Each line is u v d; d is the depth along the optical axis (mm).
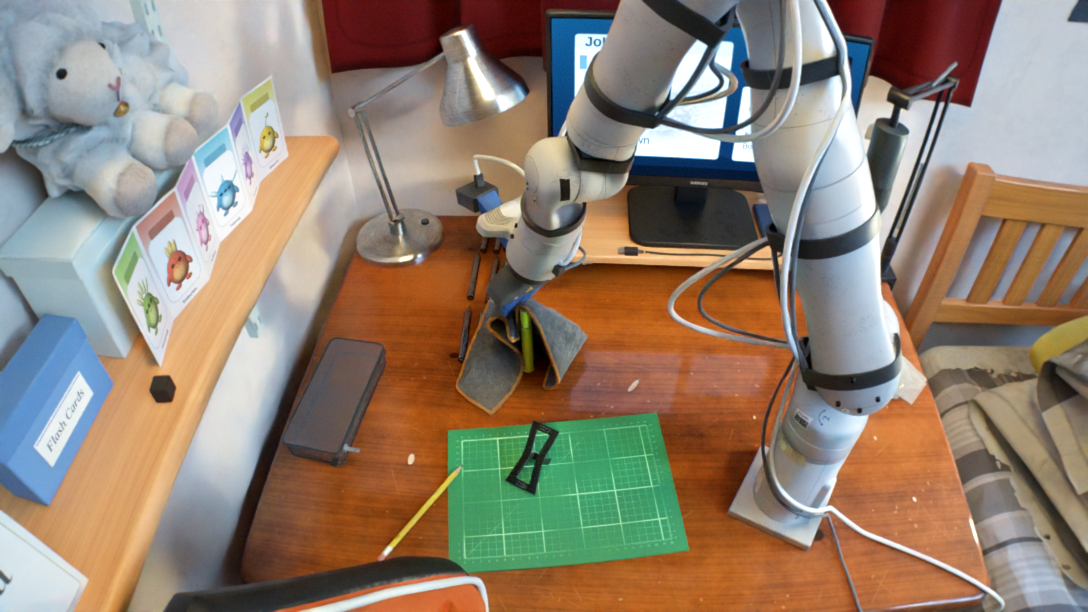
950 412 1159
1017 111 1028
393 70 1118
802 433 663
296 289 1056
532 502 828
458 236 1236
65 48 331
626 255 1041
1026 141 1070
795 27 363
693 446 886
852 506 798
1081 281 1306
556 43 880
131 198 387
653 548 774
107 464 387
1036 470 956
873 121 1103
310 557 769
